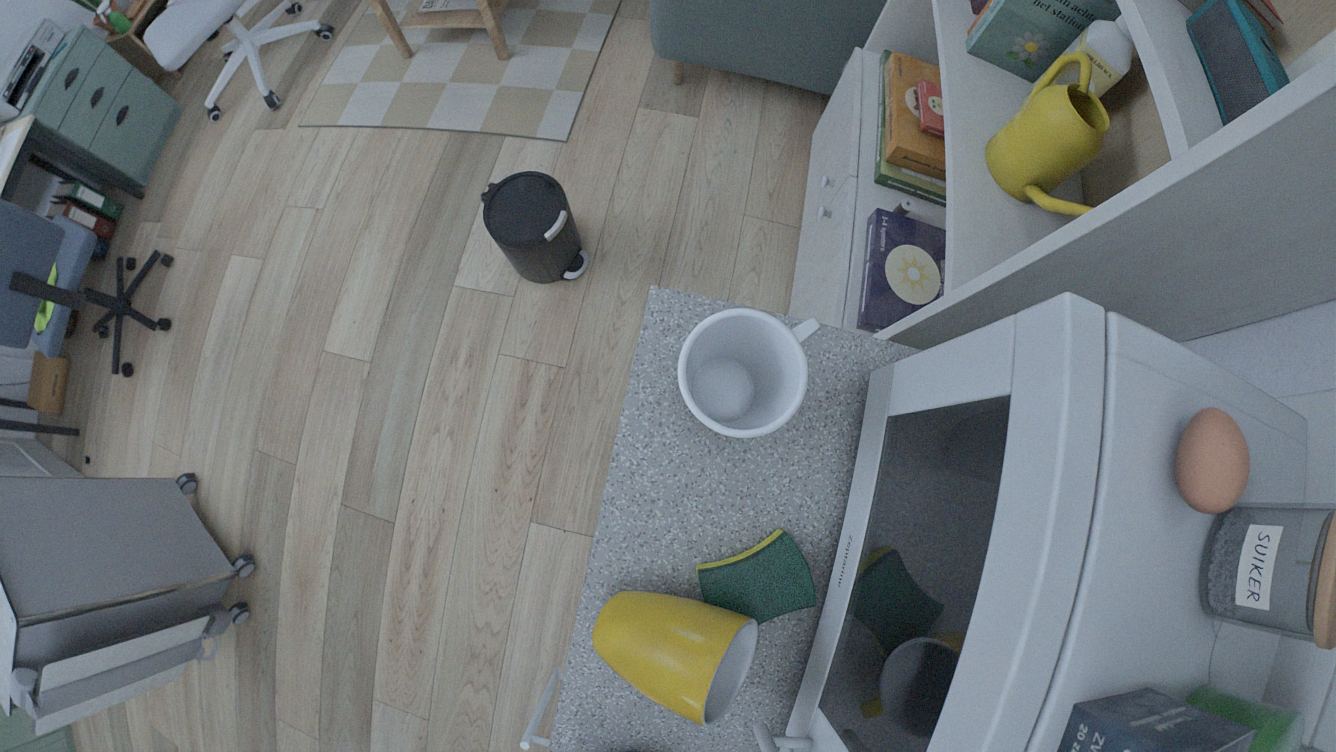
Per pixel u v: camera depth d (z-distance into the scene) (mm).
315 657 1231
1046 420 186
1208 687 145
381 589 1266
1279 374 235
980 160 556
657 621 334
